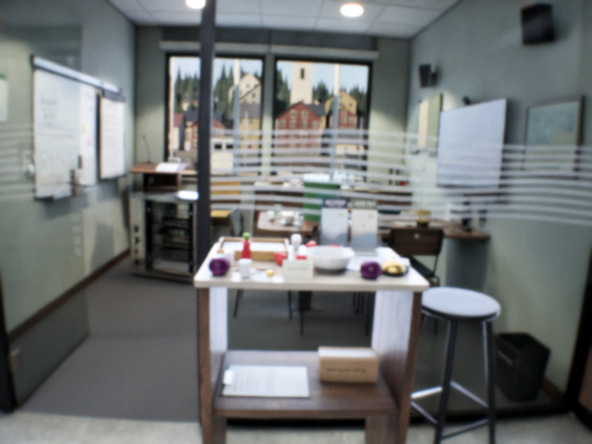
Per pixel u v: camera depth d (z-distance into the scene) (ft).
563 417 6.956
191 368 8.378
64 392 7.145
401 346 4.844
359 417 6.778
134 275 14.171
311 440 6.381
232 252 4.802
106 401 7.018
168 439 6.191
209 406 4.584
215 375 4.919
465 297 5.765
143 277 14.015
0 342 6.153
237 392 4.979
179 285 13.420
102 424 6.388
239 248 5.370
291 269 4.479
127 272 14.456
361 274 4.589
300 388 5.137
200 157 5.931
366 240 5.723
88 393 7.198
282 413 4.705
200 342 4.461
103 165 13.500
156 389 7.532
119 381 7.689
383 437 5.379
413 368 4.668
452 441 6.400
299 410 4.712
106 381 7.646
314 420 6.729
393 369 5.112
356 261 5.294
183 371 8.240
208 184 5.996
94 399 7.038
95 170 13.207
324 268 4.666
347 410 4.751
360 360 5.315
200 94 5.798
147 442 6.077
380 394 5.084
